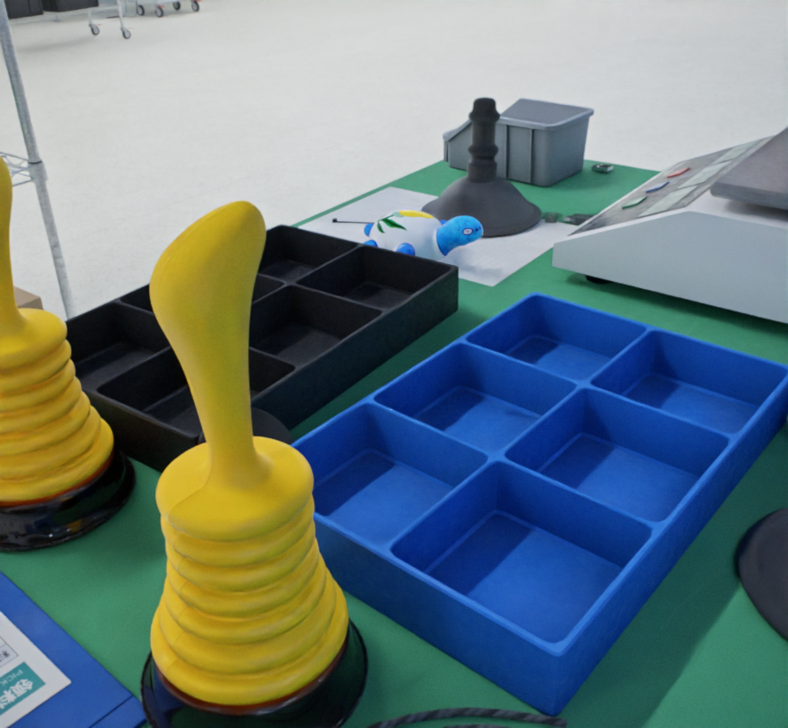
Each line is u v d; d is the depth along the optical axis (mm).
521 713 369
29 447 463
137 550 473
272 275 790
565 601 425
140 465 542
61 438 473
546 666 358
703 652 400
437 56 5921
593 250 734
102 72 5744
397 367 643
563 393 550
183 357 303
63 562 466
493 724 369
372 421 530
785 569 422
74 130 4375
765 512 486
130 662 404
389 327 640
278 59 5989
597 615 372
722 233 659
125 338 677
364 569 420
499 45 6240
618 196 969
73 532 481
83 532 483
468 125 1033
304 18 7775
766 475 516
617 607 391
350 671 381
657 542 411
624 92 4787
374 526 479
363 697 383
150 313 644
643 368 608
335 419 510
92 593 445
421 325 679
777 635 408
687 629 413
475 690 385
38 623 424
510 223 876
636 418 520
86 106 4853
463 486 451
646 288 718
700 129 4057
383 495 503
